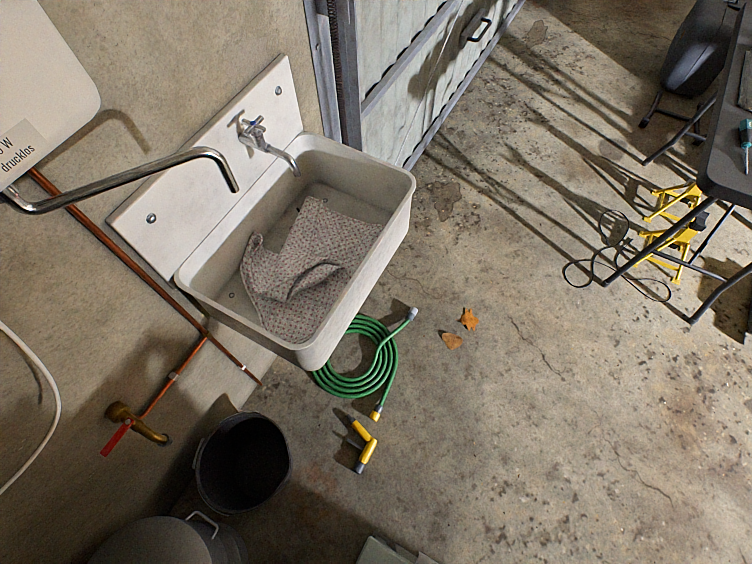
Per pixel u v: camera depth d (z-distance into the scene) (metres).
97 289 0.738
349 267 1.049
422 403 1.558
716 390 1.572
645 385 1.583
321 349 0.885
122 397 0.925
